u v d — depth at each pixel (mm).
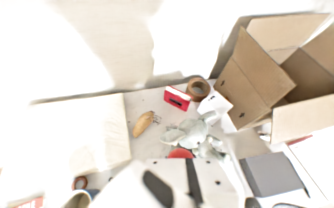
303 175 478
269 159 454
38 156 422
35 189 407
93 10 329
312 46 519
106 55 445
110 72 512
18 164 407
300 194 447
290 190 410
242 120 503
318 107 419
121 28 382
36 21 321
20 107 559
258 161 448
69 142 449
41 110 502
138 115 557
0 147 1135
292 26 451
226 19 436
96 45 407
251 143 526
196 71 630
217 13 411
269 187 410
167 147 497
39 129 465
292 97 613
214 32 468
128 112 561
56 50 392
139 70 538
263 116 431
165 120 553
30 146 435
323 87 504
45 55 397
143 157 474
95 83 543
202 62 586
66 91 543
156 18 381
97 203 94
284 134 411
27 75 439
